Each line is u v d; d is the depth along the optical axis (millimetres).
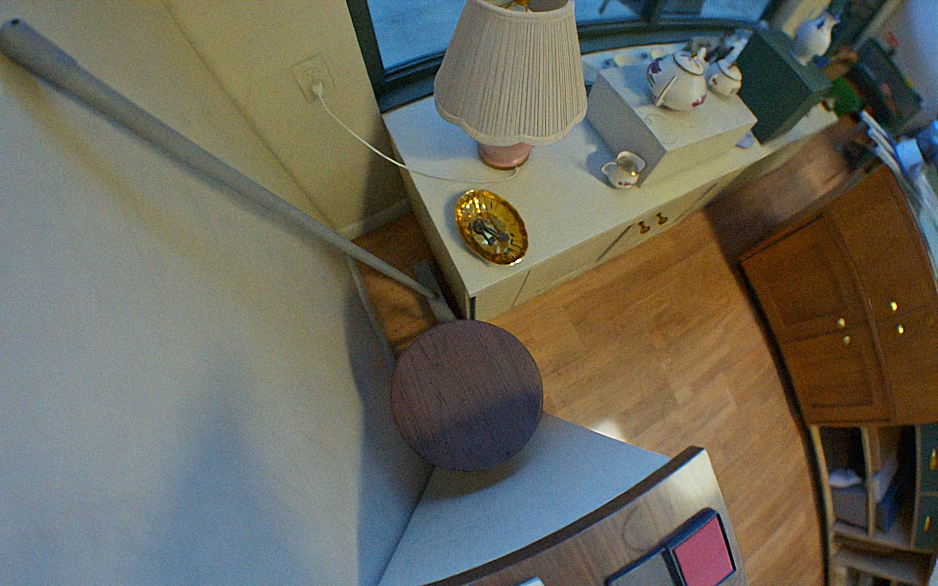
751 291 1259
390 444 716
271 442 313
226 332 323
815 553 883
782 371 1179
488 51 435
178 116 326
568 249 742
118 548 82
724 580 240
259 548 201
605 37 928
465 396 554
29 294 84
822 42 465
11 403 52
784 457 1071
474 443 532
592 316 1254
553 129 549
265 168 664
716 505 282
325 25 520
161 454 161
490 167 787
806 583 827
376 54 714
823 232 757
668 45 955
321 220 1054
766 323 1219
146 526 113
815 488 1004
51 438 74
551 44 418
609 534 281
